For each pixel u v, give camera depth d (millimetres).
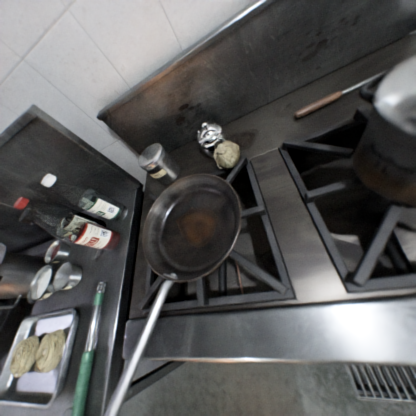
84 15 390
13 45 421
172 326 368
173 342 353
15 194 624
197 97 523
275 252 347
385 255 477
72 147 474
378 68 435
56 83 497
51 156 493
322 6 380
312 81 531
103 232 518
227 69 467
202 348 324
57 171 546
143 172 857
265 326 296
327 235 320
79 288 554
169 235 456
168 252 432
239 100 543
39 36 412
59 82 496
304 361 258
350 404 742
